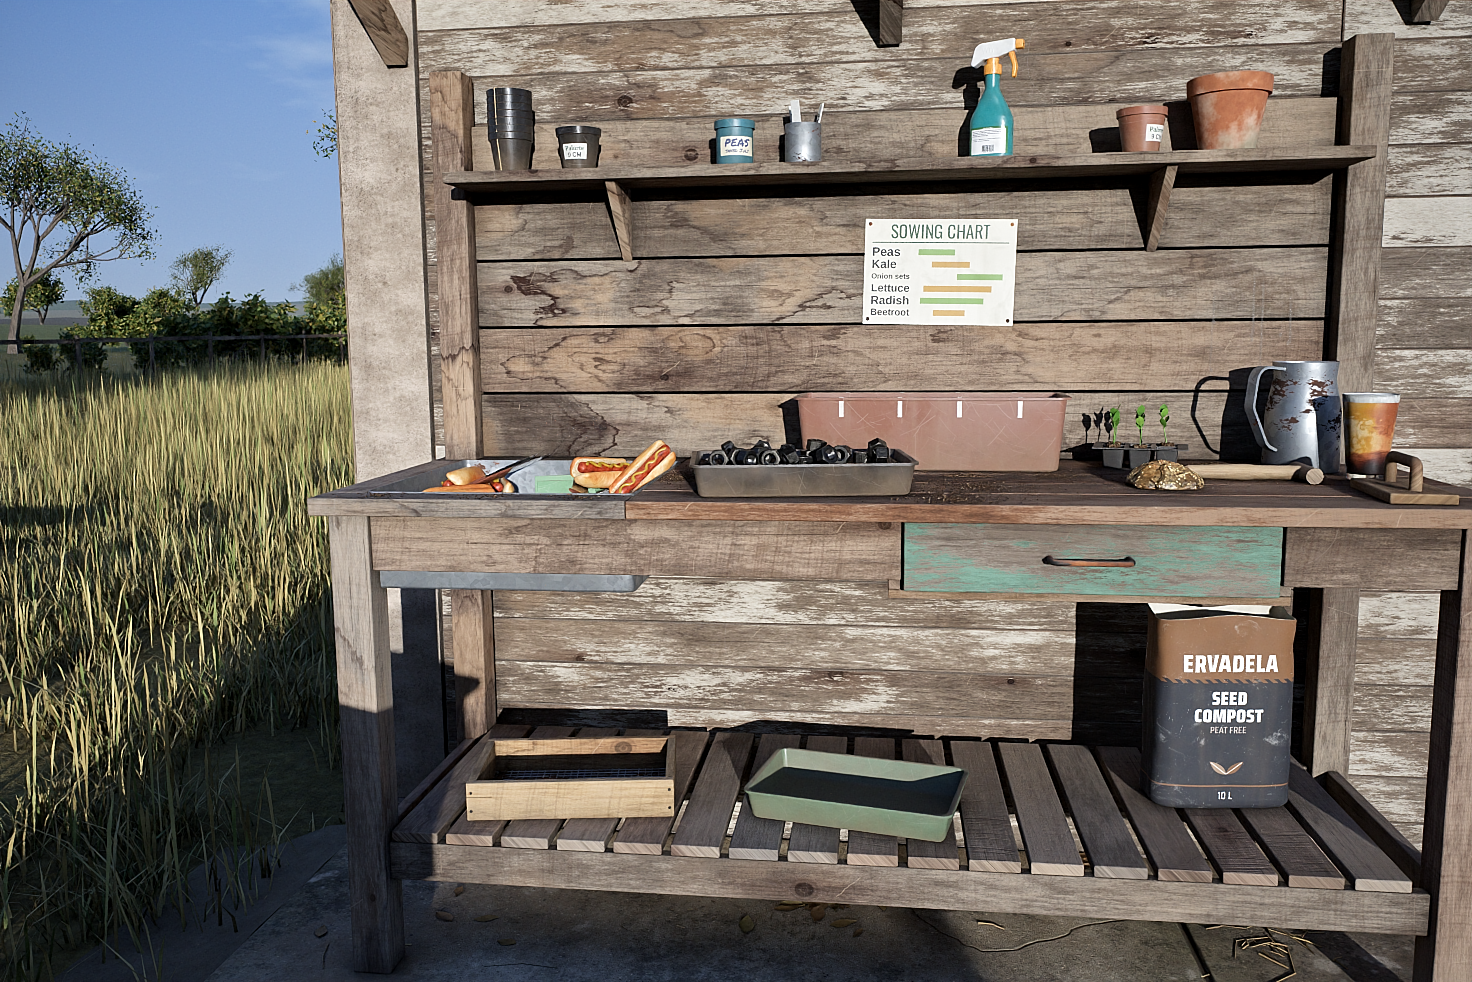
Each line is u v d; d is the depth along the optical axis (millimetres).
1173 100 2294
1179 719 2084
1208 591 1798
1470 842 1786
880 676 2524
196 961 2203
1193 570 1797
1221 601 1821
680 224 2404
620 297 2440
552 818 2093
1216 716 2078
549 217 2438
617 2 2409
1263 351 2285
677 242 2409
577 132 2253
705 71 2404
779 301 2398
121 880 2603
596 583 1961
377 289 2559
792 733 2568
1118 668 2454
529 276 2460
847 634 2522
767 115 2401
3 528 6856
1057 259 2314
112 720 3590
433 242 2528
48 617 4900
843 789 2206
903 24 2340
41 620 4817
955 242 2334
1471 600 1739
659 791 2090
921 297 2357
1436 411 2303
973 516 1793
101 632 4435
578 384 2477
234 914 2402
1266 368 2102
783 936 2182
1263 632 2059
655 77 2419
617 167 2231
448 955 2128
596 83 2436
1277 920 1862
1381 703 2392
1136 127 2121
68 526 7317
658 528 1902
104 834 2659
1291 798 2150
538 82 2452
